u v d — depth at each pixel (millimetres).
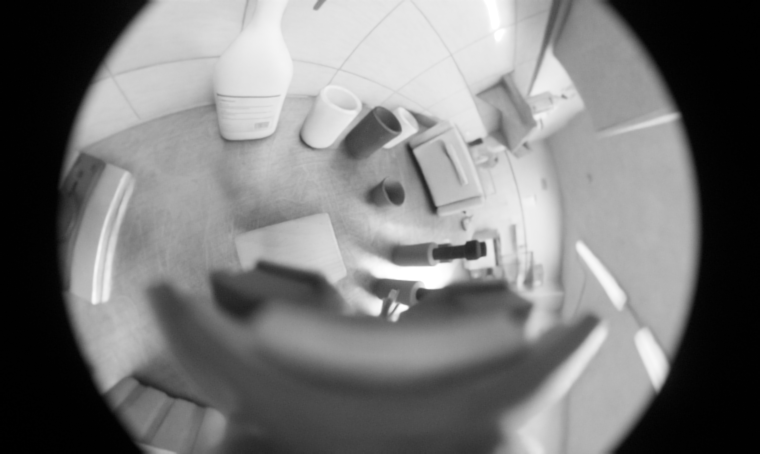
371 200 310
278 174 192
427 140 399
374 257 292
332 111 162
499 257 2202
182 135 65
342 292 236
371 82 258
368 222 296
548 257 1739
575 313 709
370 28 100
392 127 267
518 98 216
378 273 292
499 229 2516
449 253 239
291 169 208
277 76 83
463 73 236
